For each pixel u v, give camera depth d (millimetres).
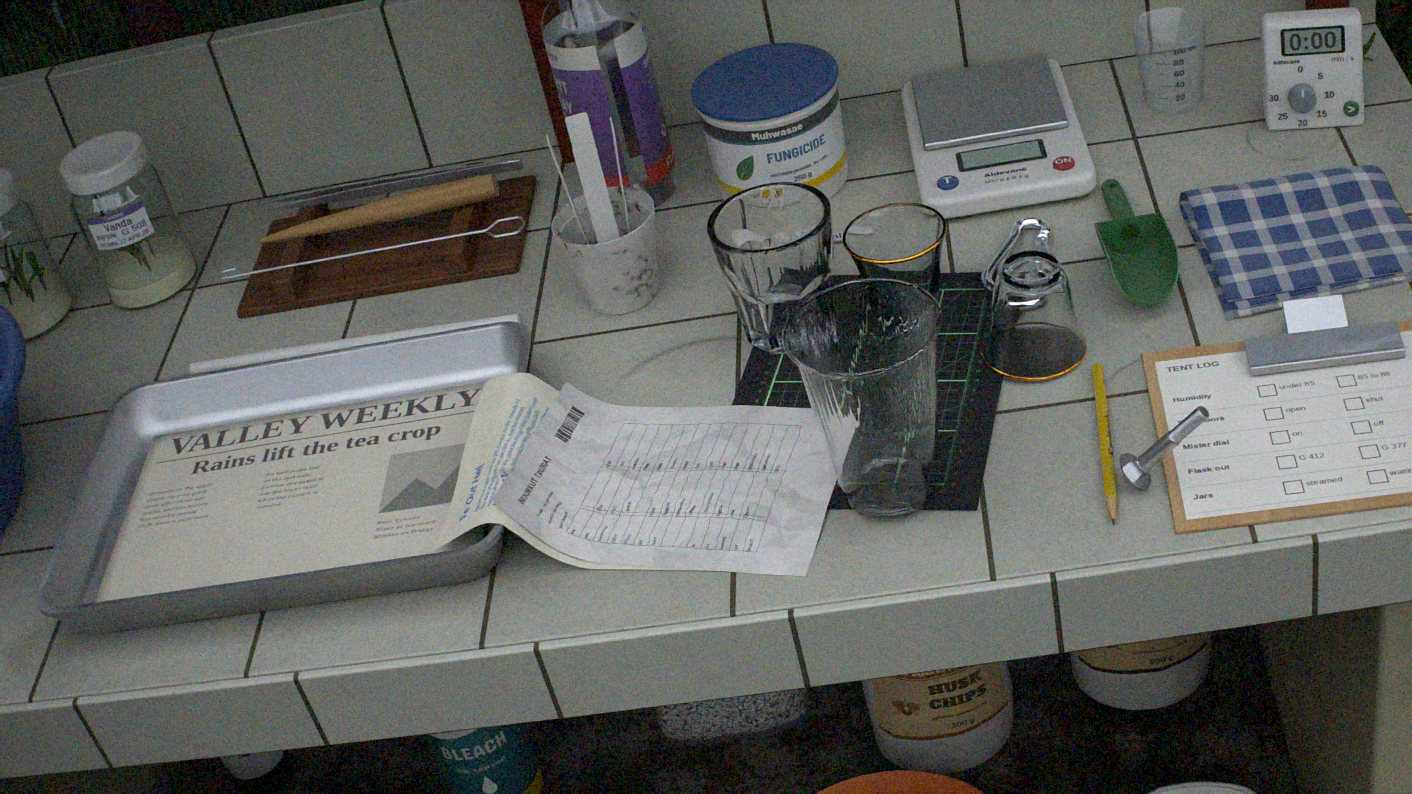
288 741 1133
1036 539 1089
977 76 1466
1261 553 1054
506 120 1533
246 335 1406
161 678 1117
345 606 1142
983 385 1203
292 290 1410
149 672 1123
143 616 1141
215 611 1142
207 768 1899
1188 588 1069
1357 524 1053
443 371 1306
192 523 1226
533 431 1201
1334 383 1147
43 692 1123
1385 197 1284
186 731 1127
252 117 1523
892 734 1708
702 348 1291
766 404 1225
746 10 1478
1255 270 1244
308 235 1448
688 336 1305
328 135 1536
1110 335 1227
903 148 1455
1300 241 1265
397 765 1862
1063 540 1084
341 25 1474
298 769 1878
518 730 1723
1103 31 1496
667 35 1490
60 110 1511
